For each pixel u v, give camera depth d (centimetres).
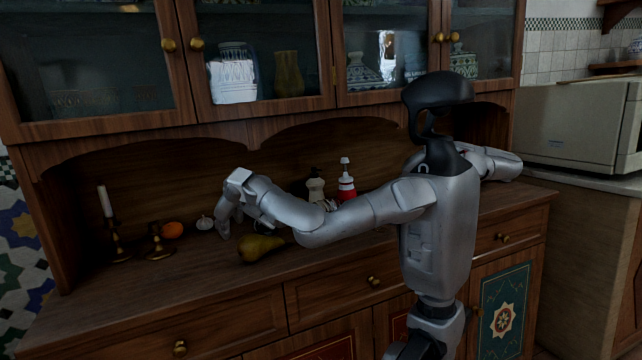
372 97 100.1
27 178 72.6
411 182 62.4
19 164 71.5
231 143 115.6
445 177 64.4
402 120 109.0
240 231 110.3
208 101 82.0
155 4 73.3
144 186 107.6
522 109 153.7
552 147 144.6
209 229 114.3
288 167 126.2
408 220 63.5
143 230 110.6
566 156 140.0
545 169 149.6
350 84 105.6
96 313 72.5
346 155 135.1
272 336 88.2
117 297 78.0
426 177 64.9
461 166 67.8
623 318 139.7
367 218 59.1
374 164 141.6
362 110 102.2
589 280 137.4
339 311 95.4
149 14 76.9
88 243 101.4
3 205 94.8
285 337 90.6
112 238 96.6
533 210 121.2
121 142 78.4
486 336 128.7
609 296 131.6
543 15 162.8
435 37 101.1
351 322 98.2
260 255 87.6
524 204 114.8
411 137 70.3
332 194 136.7
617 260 126.6
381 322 103.2
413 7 102.2
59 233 82.1
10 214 96.0
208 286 79.2
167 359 78.4
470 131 147.1
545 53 169.0
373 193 61.2
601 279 133.1
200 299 75.4
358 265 94.3
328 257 87.9
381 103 104.3
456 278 72.5
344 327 97.6
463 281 77.3
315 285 90.6
